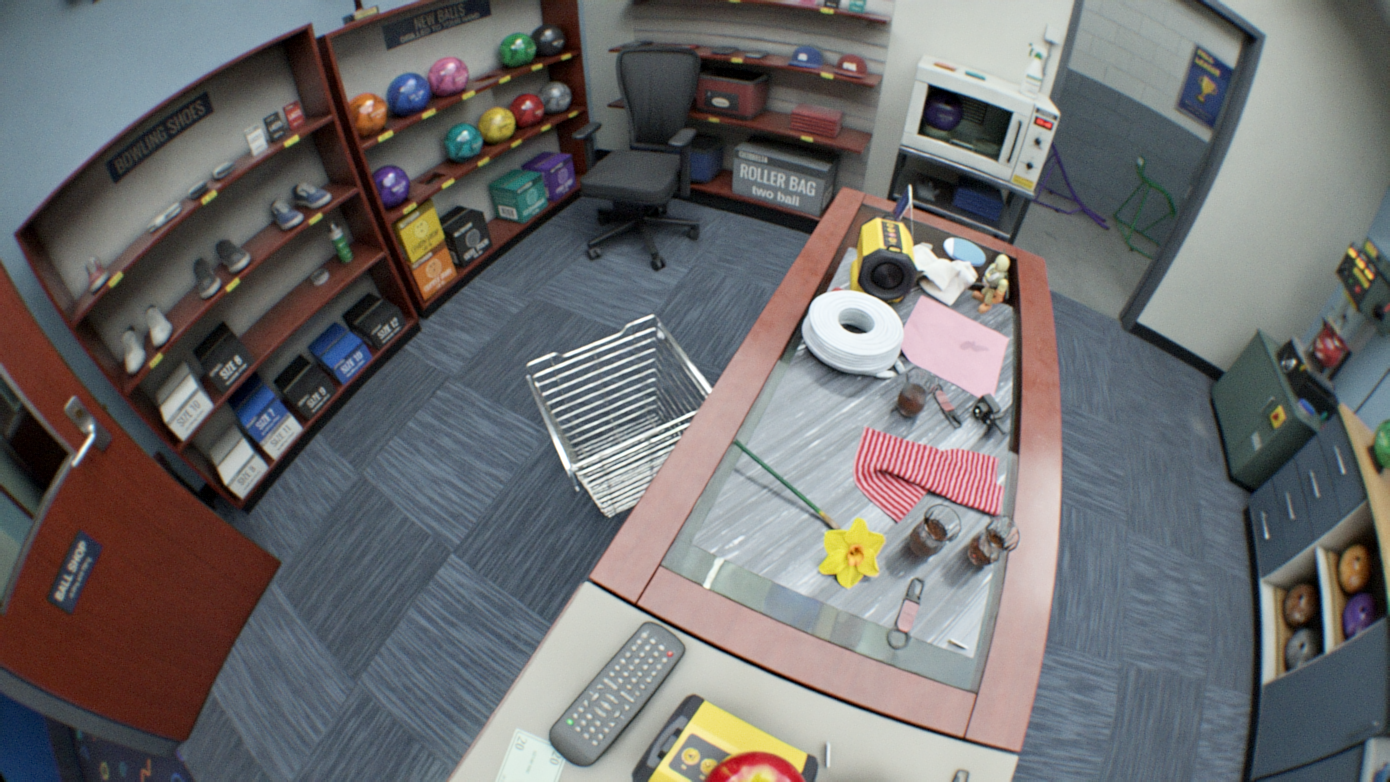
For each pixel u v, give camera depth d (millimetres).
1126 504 1557
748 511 626
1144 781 786
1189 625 1136
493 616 1371
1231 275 1627
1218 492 1518
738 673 488
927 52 1970
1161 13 1882
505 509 1631
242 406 1483
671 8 2382
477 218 2365
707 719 366
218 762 782
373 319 1993
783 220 2805
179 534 919
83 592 501
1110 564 1393
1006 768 374
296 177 1519
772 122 2466
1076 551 1452
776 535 603
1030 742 1022
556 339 2196
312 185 1612
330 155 1529
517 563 1499
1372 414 681
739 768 281
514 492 1677
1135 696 1023
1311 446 948
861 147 2271
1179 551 1365
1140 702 1001
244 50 1019
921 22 1868
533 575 1474
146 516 790
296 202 1532
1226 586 1191
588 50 2847
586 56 2871
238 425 1601
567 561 1513
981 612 515
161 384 1169
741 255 2629
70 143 476
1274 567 995
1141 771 818
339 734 1018
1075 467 1703
